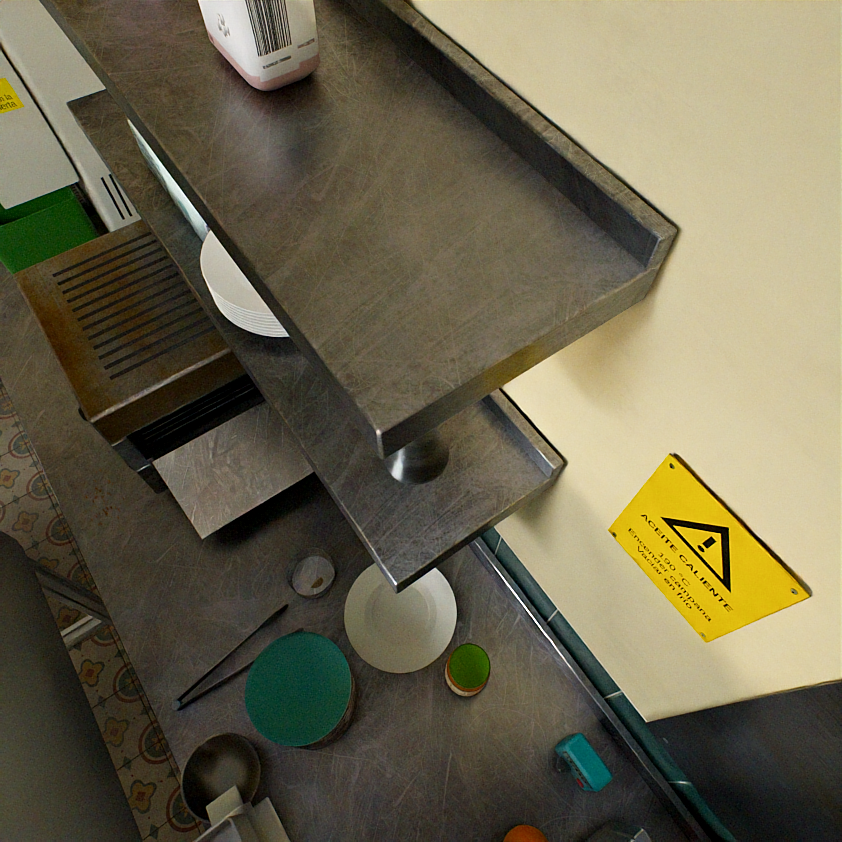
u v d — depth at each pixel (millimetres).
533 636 1174
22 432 2381
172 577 1221
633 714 999
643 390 550
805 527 472
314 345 409
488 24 481
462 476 758
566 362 632
